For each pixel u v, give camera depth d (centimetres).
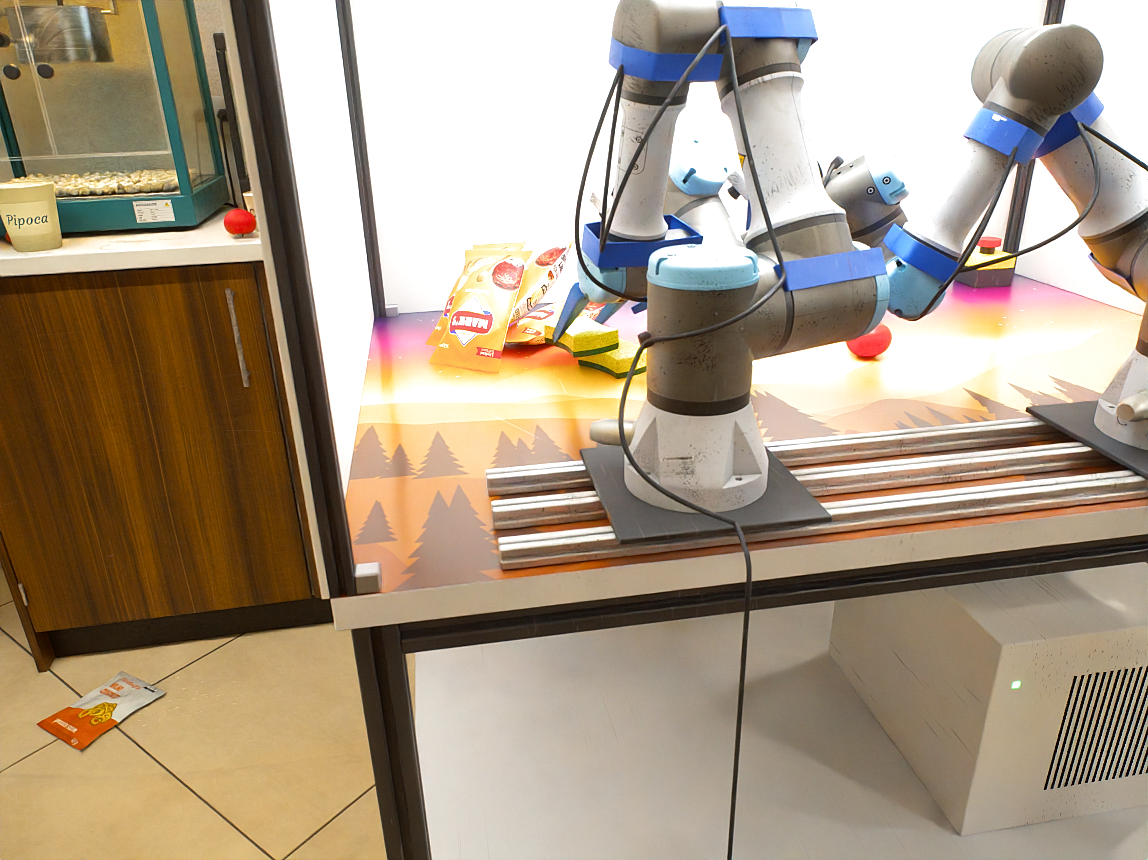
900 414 96.4
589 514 75.5
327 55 103.3
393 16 125.5
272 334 165.2
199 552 180.5
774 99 72.7
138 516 174.8
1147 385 79.5
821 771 122.9
